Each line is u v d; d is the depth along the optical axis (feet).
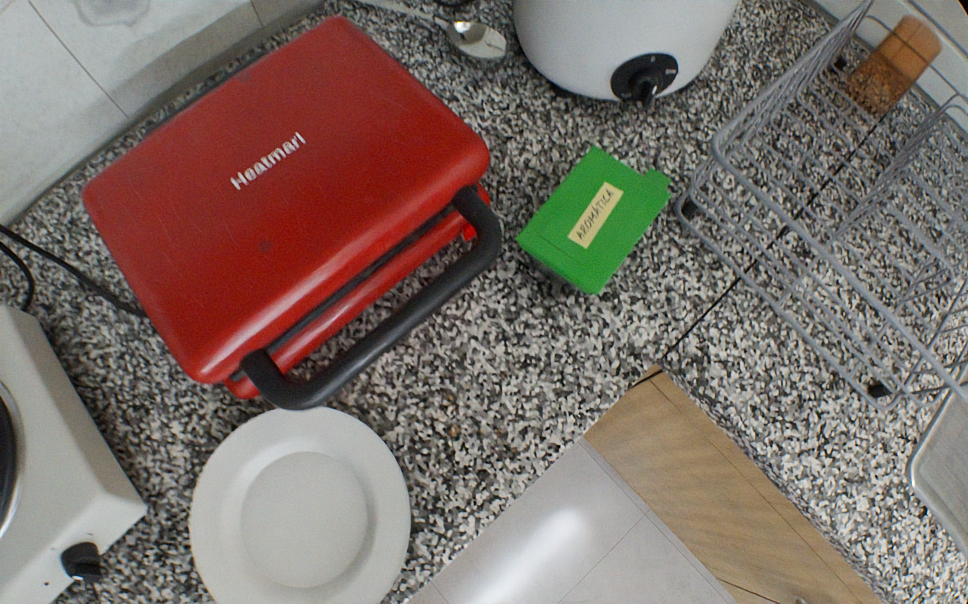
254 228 1.198
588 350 1.504
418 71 1.852
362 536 1.319
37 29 1.290
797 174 1.632
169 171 1.254
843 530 1.327
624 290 1.567
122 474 1.301
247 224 1.201
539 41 1.656
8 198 1.615
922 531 1.315
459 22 1.936
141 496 1.358
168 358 1.492
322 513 1.338
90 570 1.159
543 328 1.526
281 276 1.157
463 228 1.500
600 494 4.129
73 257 1.606
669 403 2.050
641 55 1.528
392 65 1.370
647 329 1.526
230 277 1.156
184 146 1.279
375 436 1.358
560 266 1.414
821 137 1.692
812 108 1.816
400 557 1.260
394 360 1.493
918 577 1.270
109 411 1.437
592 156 1.534
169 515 1.343
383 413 1.442
